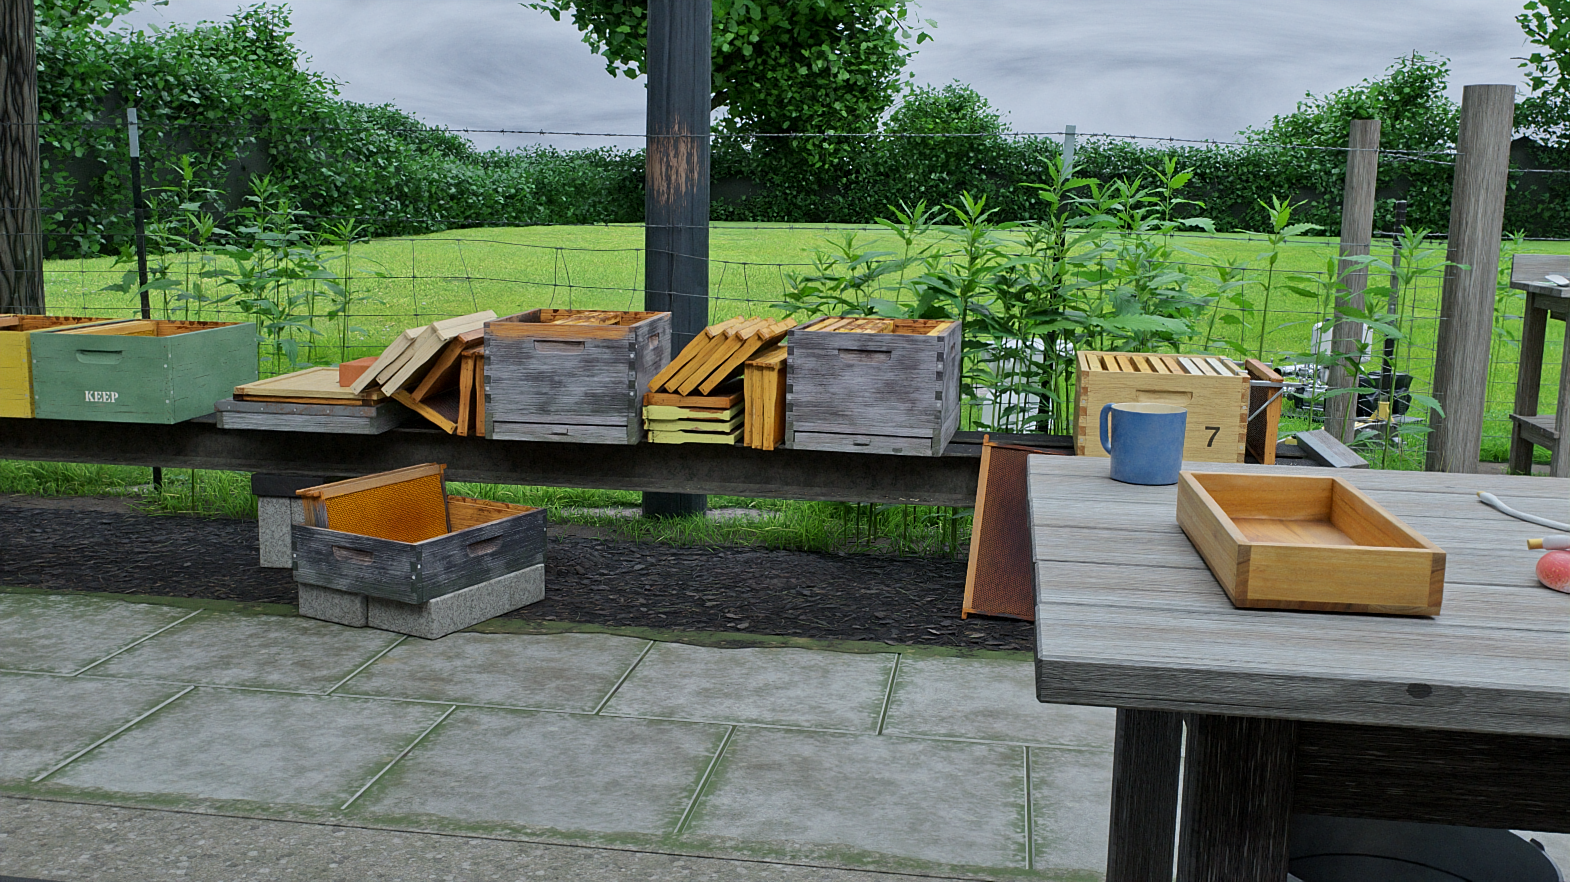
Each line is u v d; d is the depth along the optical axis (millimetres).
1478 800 1054
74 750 2847
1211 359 4128
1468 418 4488
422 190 32084
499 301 13428
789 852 2468
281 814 2575
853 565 4415
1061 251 4596
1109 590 1169
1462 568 1263
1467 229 4409
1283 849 1066
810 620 3832
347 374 4153
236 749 2875
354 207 28479
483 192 35469
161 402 4112
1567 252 33671
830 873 2398
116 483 5230
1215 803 1068
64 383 4143
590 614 3845
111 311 11701
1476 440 4511
